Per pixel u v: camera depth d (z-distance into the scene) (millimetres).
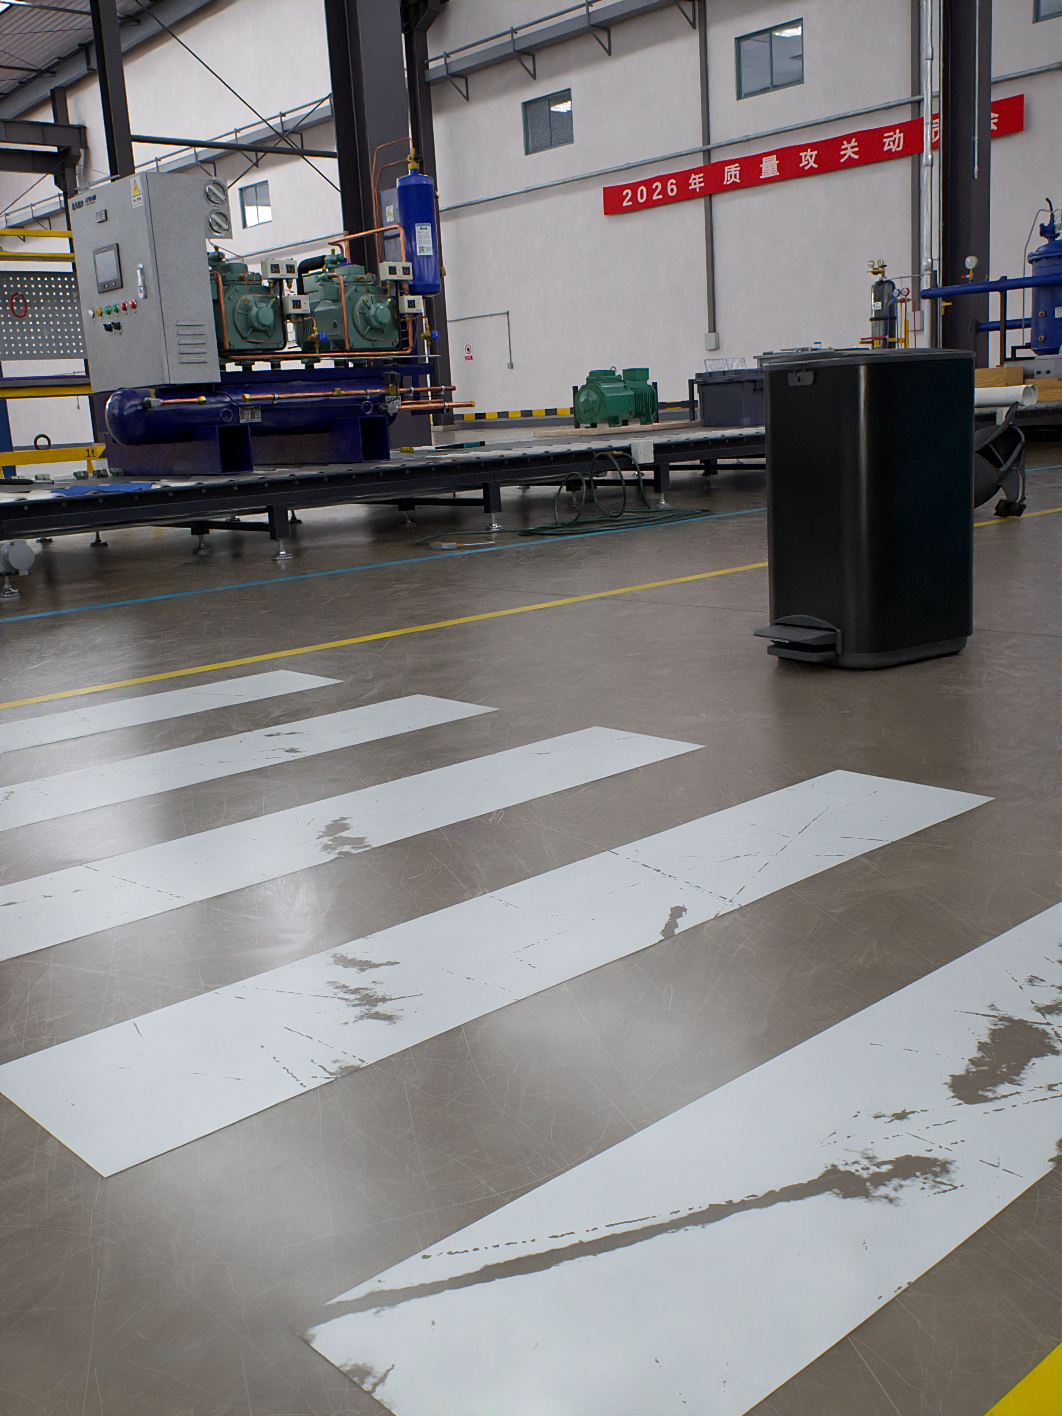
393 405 5240
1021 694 1952
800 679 2146
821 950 1105
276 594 3612
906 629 2170
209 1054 988
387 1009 1044
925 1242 721
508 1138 850
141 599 3680
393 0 9232
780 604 2268
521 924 1199
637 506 5843
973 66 13707
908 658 2198
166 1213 792
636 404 7612
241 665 2579
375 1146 850
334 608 3277
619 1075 921
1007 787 1514
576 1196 783
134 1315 702
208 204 4754
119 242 4787
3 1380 660
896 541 2129
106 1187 823
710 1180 790
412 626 2924
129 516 4139
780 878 1273
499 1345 662
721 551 3968
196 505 4279
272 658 2635
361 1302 701
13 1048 1018
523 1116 875
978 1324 657
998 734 1741
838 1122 844
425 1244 747
